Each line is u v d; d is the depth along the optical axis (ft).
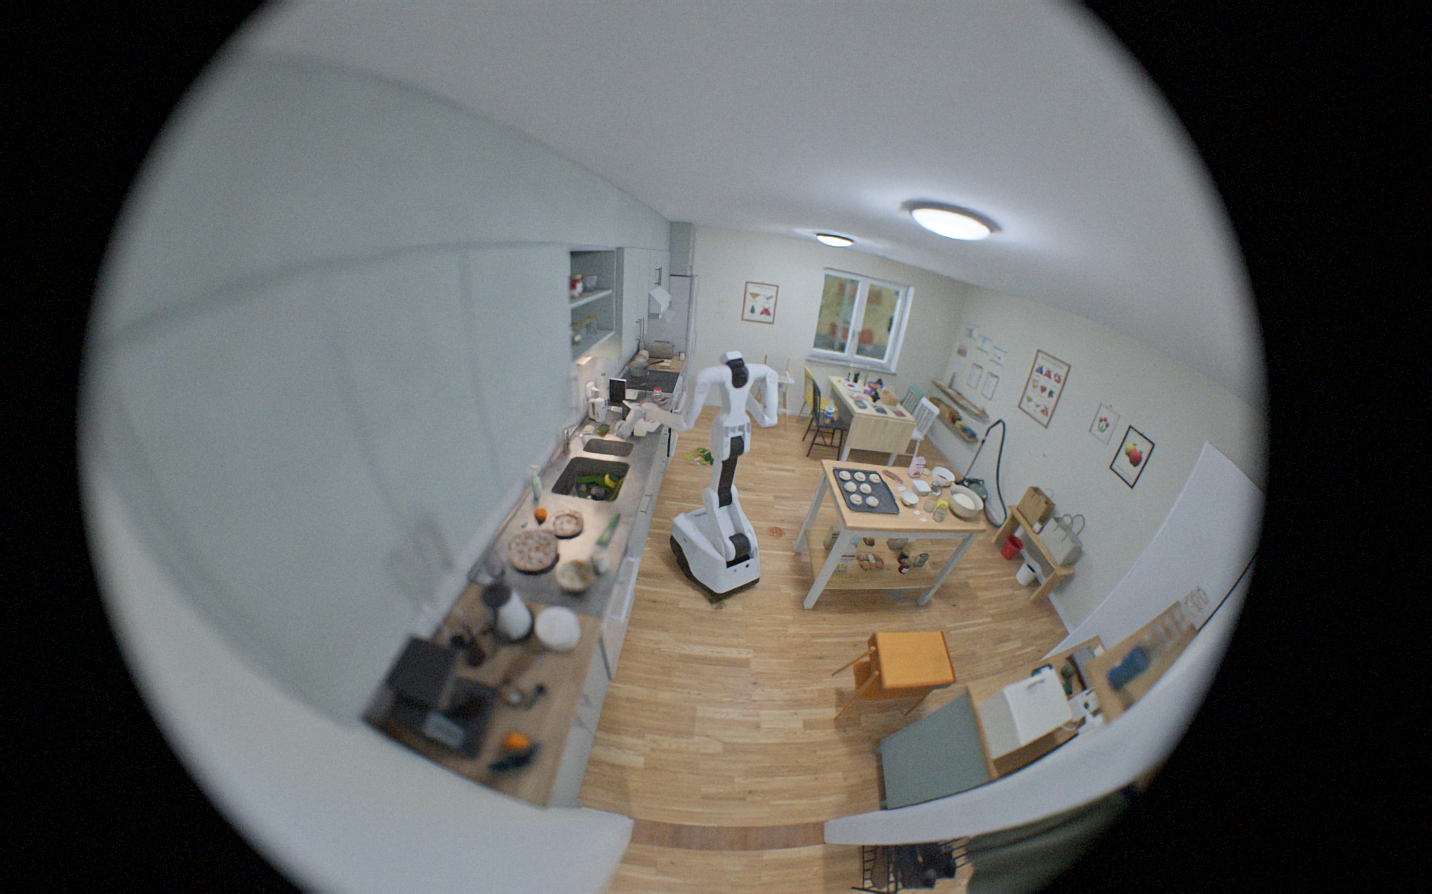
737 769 3.975
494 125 1.861
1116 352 4.375
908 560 6.821
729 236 12.959
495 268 2.435
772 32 0.852
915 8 0.397
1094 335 5.197
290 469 0.958
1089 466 5.470
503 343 2.790
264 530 0.784
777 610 7.096
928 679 3.706
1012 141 0.947
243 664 0.434
